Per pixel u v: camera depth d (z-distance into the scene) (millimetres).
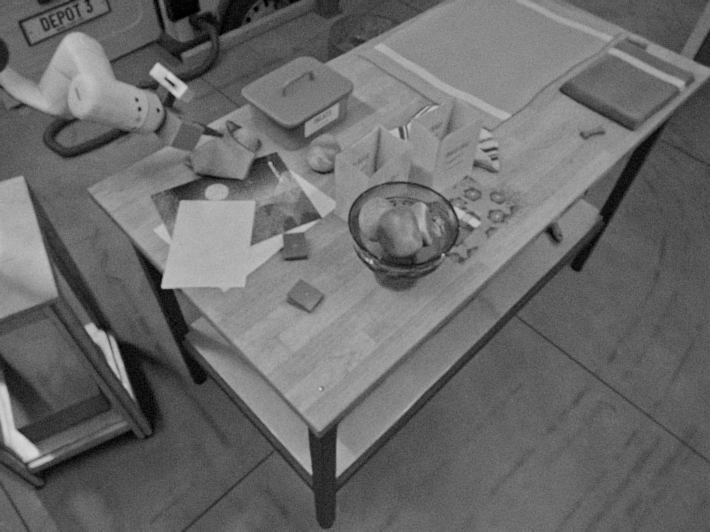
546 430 1760
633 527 1594
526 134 1290
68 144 2476
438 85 1386
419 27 1542
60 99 915
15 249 1174
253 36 3029
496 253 1074
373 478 1653
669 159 2552
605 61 1444
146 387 1801
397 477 1657
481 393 1828
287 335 951
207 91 2737
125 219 1094
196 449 1687
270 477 1645
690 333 1993
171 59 2886
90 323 1935
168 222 1092
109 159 2428
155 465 1654
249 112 1304
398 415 1459
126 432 1710
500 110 1333
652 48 1529
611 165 1240
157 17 3126
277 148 1232
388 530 1569
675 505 1635
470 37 1522
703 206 2379
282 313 977
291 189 1156
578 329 1988
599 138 1291
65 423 1539
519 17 1595
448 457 1698
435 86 1383
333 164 1161
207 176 1169
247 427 1733
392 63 1435
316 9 3210
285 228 1091
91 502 1586
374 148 1090
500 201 1154
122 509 1577
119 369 1685
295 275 1027
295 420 1441
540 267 1769
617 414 1800
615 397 1835
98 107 872
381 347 943
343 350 937
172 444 1693
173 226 1086
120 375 1673
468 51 1481
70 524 1549
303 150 1231
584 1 3397
